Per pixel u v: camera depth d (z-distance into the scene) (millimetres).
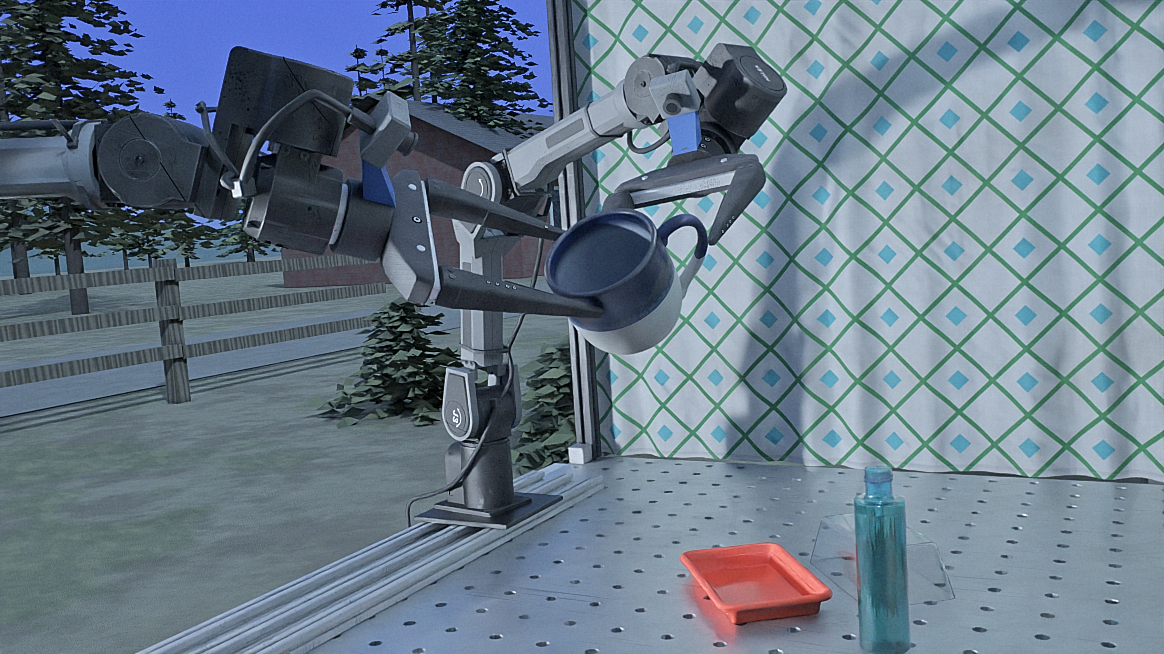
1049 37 1324
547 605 1030
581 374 1657
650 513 1331
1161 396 1302
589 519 1323
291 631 952
